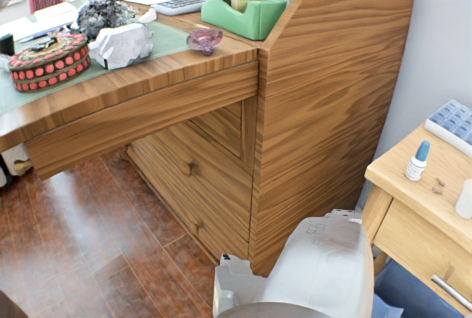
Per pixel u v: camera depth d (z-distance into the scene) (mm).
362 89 592
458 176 414
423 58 624
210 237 842
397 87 718
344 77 524
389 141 806
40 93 300
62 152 294
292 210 669
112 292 886
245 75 403
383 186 418
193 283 928
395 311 532
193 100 371
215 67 366
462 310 377
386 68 617
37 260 946
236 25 425
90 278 917
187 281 933
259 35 409
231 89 401
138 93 319
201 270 965
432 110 662
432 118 493
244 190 580
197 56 363
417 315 670
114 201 1185
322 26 416
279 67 407
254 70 408
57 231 1054
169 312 849
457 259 364
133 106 323
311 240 115
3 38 396
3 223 1057
